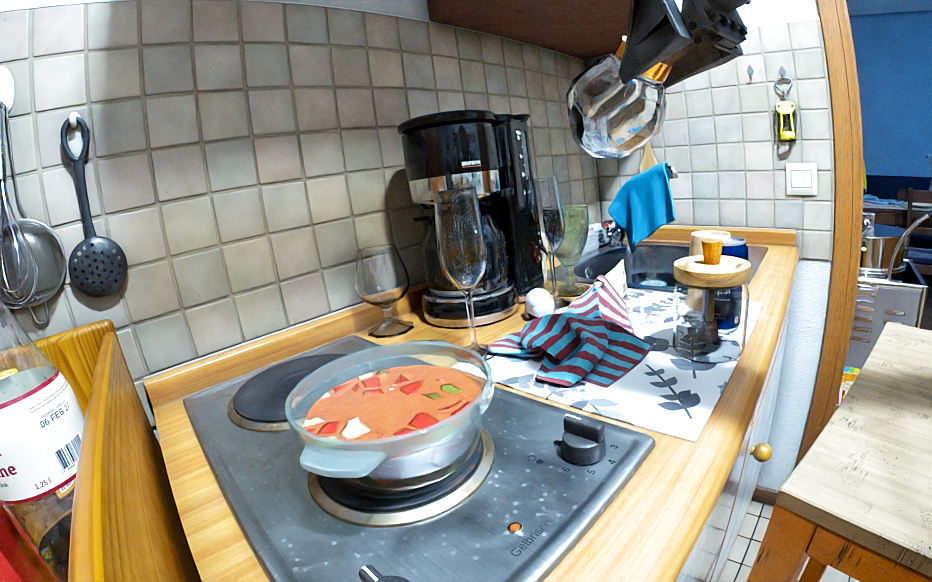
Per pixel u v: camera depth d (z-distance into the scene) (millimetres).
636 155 1149
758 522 1002
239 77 526
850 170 737
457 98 829
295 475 325
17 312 346
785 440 1001
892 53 2392
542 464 312
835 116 728
